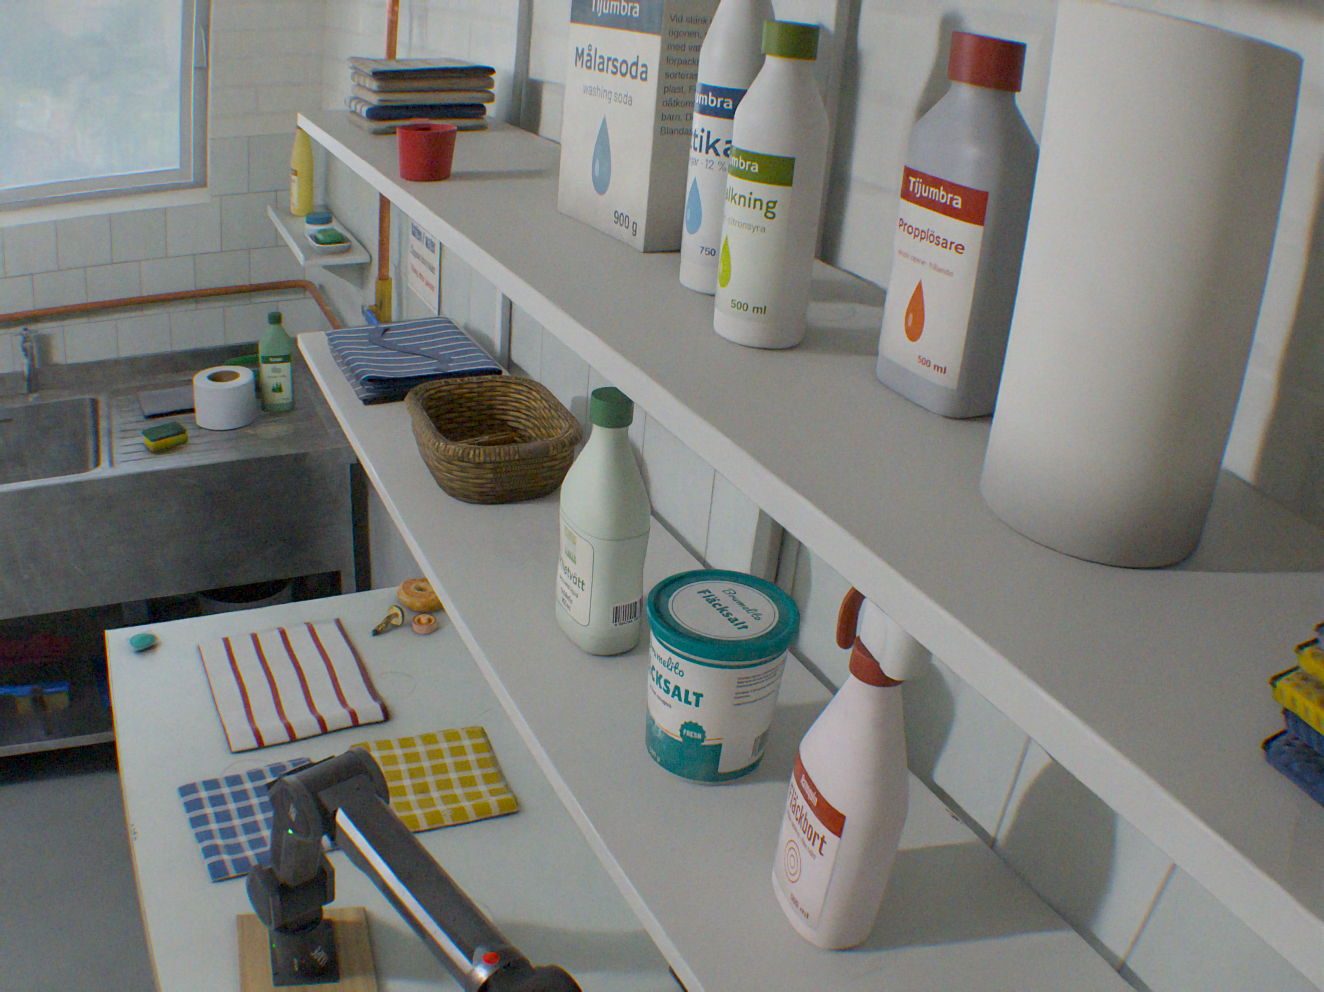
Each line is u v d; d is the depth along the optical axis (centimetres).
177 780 143.1
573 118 89.8
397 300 214.4
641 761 83.1
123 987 201.7
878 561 43.5
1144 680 36.5
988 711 77.9
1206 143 36.4
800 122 59.5
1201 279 38.6
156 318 273.5
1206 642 39.0
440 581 104.1
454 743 158.2
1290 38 48.0
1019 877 73.2
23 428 256.8
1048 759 72.5
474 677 174.2
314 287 278.2
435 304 188.9
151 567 237.5
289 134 270.1
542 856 139.6
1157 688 36.1
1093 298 40.8
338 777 90.7
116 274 263.2
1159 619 40.5
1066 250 41.4
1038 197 43.2
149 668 165.4
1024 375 44.8
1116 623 40.0
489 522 115.4
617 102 83.3
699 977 64.0
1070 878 70.9
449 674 174.2
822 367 63.4
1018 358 45.3
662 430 119.3
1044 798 73.1
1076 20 38.7
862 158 83.7
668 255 83.7
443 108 133.3
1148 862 64.1
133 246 262.5
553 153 123.4
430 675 173.5
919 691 85.1
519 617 99.8
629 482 90.2
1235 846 28.5
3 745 237.5
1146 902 64.3
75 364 265.7
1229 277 38.7
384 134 131.1
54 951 205.7
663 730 80.5
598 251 83.2
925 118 55.1
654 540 114.9
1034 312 43.8
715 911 69.4
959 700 80.8
